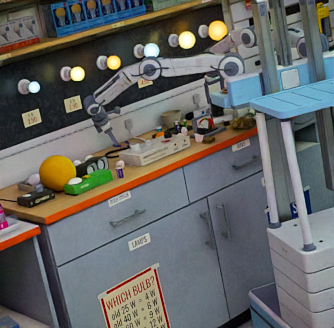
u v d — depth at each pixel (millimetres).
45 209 3197
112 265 3346
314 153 4080
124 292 3398
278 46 3353
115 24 3675
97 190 3307
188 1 4011
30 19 3483
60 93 3743
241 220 3796
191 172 3573
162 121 4143
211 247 3641
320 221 3311
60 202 3247
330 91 3079
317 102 2954
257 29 3259
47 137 3725
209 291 3708
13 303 3433
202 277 3672
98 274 3306
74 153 3825
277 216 3330
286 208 3409
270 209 3315
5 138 3586
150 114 4090
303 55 3521
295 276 3169
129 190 3367
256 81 3347
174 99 4180
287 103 3039
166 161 3520
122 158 3599
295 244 3139
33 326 3269
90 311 3297
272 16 3332
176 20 4136
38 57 3654
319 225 3274
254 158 3814
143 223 3429
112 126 3949
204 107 4070
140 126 4057
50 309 3198
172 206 3522
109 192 3286
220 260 3734
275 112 2960
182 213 3562
